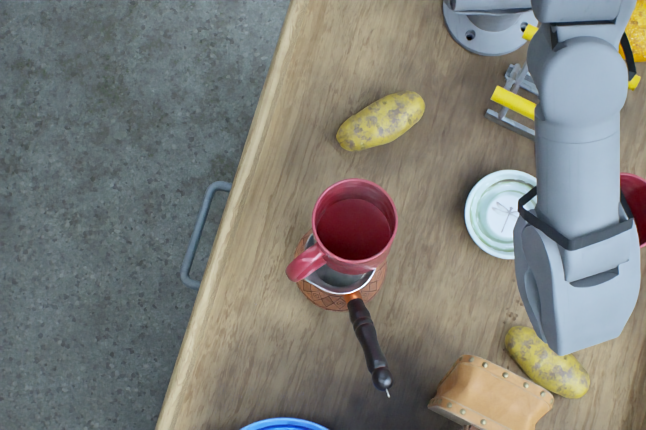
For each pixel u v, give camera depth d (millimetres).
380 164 1345
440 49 1362
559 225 972
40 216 2141
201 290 1280
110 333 2113
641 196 1283
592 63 897
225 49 2182
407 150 1347
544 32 936
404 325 1321
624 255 993
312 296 1294
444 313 1322
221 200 2145
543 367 1281
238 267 1329
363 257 1244
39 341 2111
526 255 1013
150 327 2115
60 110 2167
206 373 1313
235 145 2158
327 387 1311
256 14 2191
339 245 1246
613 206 969
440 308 1323
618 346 1318
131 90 2172
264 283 1327
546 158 953
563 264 981
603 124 928
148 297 2122
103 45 2183
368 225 1249
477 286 1326
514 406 1177
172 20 2189
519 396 1174
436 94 1355
